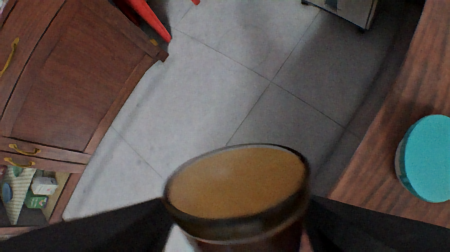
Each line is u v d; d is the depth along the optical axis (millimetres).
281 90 987
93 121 1021
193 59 1150
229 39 1114
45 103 767
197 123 1070
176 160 1063
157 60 1164
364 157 179
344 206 71
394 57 351
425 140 133
